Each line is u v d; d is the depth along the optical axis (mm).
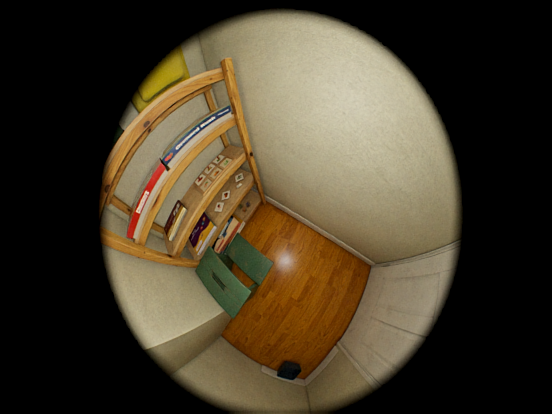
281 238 964
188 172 449
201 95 236
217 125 307
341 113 200
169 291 191
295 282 800
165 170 184
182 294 251
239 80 213
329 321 609
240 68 158
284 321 651
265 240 961
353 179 361
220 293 406
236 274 833
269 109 316
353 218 532
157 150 191
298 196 732
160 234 348
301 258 882
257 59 123
